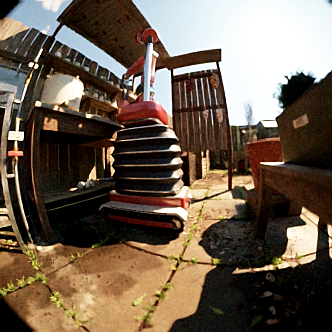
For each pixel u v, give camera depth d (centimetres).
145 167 77.5
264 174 52.4
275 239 46.7
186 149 180.6
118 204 78.9
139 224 72.9
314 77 669.5
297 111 29.3
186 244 58.7
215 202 121.1
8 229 29.3
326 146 17.9
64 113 57.9
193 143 177.0
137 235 67.3
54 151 92.4
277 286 20.1
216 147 166.5
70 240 49.5
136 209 71.7
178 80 179.3
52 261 29.0
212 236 63.8
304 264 22.4
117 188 82.1
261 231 52.0
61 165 100.2
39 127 43.3
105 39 111.4
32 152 40.1
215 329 12.2
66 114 60.1
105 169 155.4
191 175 212.0
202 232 69.5
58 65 73.2
